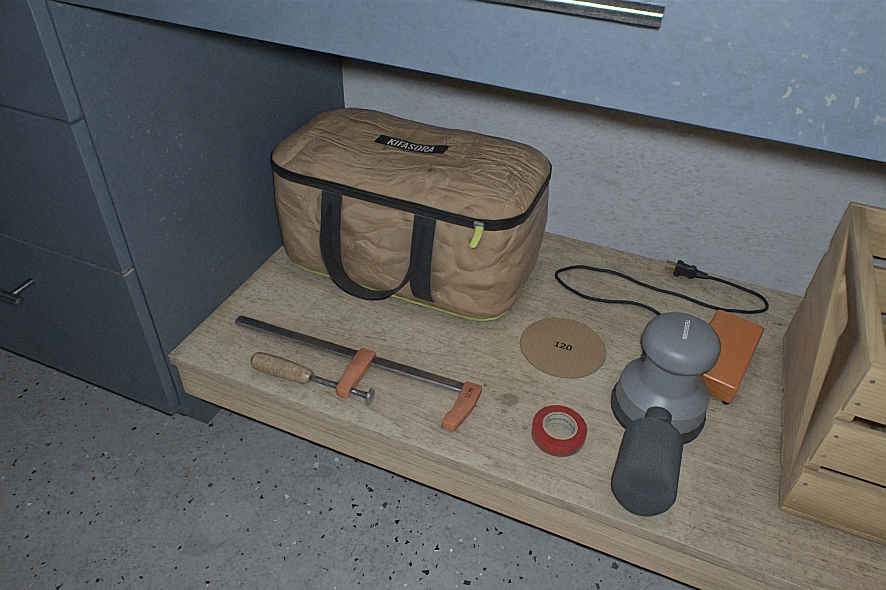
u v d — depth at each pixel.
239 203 0.987
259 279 1.060
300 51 1.026
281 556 0.933
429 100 1.155
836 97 0.396
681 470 0.806
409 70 1.136
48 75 0.652
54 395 1.143
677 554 0.760
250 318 0.974
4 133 0.735
